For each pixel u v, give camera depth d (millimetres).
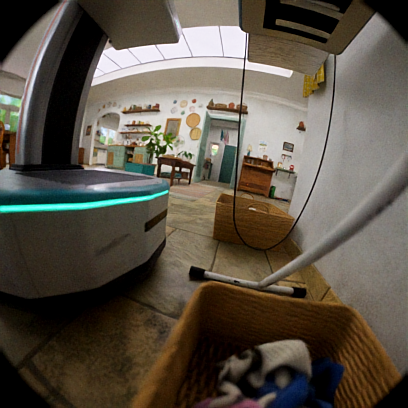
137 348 170
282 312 181
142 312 247
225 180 7596
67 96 262
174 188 2122
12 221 82
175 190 1945
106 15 174
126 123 4483
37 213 106
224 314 204
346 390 67
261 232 647
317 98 528
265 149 3902
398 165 59
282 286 410
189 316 141
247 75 2758
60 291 137
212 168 7582
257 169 3650
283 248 712
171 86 3743
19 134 179
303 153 694
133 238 246
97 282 183
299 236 599
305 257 189
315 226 486
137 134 4498
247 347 200
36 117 194
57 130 278
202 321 205
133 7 173
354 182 305
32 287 103
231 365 130
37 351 77
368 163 251
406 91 100
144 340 189
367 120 239
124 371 124
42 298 114
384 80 147
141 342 183
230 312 199
